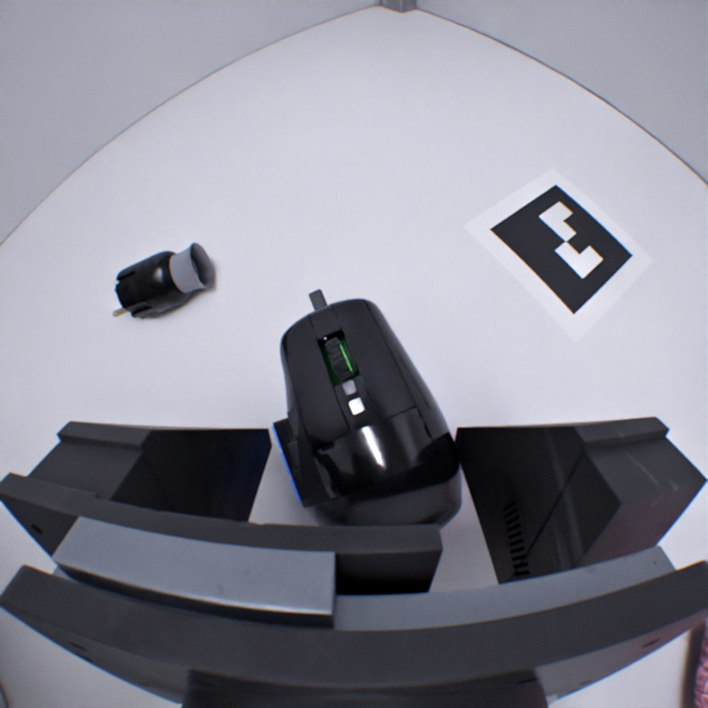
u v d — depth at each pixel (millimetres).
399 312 185
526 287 179
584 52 206
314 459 130
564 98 229
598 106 223
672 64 151
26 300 241
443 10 288
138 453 55
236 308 199
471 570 140
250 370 185
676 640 106
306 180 224
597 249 181
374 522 124
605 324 167
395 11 316
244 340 192
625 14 152
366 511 122
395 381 137
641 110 200
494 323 176
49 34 172
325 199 216
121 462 52
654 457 50
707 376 147
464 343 175
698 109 157
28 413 201
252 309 197
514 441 86
